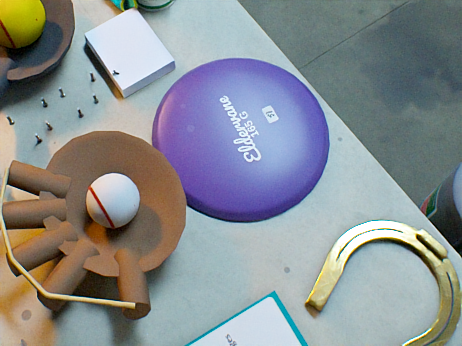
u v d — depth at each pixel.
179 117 0.954
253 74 0.984
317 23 1.928
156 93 1.002
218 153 0.923
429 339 0.809
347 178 0.924
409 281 0.853
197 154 0.924
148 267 0.816
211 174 0.908
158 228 0.864
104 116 0.987
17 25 0.960
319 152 0.926
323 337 0.825
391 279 0.855
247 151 0.922
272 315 0.826
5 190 0.936
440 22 1.911
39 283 0.871
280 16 1.945
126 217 0.842
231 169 0.911
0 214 0.829
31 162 0.956
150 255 0.828
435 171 1.692
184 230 0.897
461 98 1.790
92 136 0.907
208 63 1.009
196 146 0.930
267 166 0.911
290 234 0.889
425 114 1.771
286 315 0.826
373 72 1.840
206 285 0.861
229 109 0.955
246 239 0.888
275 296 0.837
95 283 0.868
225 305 0.848
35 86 1.017
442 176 1.685
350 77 1.835
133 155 0.904
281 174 0.905
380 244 0.878
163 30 1.058
